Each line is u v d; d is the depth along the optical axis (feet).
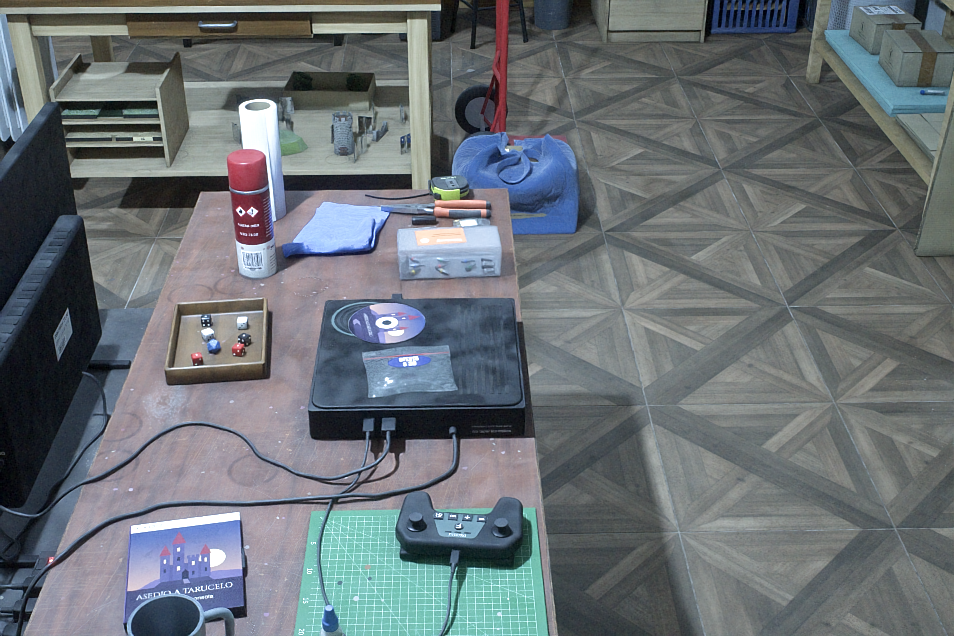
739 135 14.861
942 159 11.466
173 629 4.335
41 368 6.149
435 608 4.602
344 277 6.847
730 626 7.810
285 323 6.417
